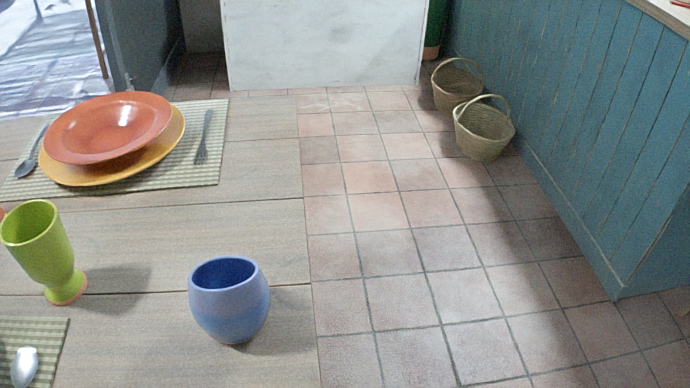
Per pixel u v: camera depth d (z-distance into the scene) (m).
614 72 1.387
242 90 2.514
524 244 1.676
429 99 2.500
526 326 1.398
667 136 1.174
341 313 1.426
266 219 0.667
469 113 2.202
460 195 1.882
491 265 1.594
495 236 1.705
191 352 0.496
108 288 0.557
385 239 1.678
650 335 1.356
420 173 1.985
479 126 2.220
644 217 1.302
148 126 0.777
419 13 2.334
